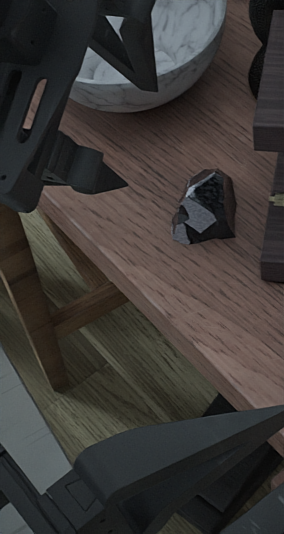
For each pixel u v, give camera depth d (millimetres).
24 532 730
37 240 1665
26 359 1552
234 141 740
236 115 753
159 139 749
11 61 519
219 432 401
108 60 607
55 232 1508
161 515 417
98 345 1551
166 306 674
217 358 650
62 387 1520
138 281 687
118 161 742
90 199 727
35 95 785
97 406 1497
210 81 773
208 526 1348
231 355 650
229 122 750
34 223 1684
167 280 685
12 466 408
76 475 396
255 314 664
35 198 519
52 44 516
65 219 729
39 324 1389
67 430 1482
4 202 515
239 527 375
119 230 710
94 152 541
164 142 747
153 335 1549
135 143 749
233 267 684
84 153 540
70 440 1473
